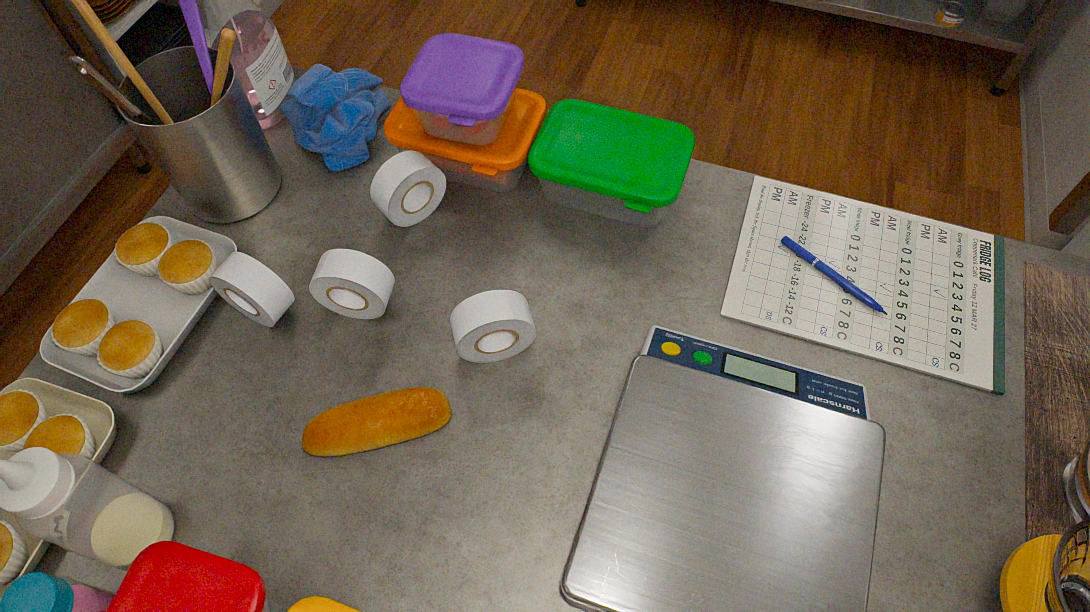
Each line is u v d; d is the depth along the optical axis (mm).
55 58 1694
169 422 701
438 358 734
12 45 1578
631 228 820
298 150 897
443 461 675
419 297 775
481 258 801
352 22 2462
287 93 841
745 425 602
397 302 772
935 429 682
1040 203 1887
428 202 818
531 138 805
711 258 795
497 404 705
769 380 663
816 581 533
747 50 2343
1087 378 706
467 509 650
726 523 558
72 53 1690
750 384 654
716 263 792
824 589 530
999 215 1954
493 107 737
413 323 757
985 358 716
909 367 714
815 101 2208
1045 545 591
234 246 790
